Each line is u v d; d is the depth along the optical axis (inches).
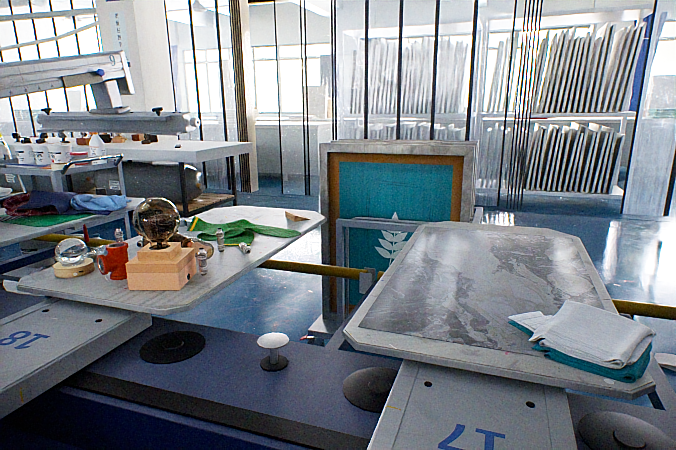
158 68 242.61
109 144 209.93
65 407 30.59
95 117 73.77
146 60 234.33
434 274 40.97
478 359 27.45
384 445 22.06
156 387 30.68
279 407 28.49
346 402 28.89
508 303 34.96
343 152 82.94
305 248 159.39
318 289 124.05
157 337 36.93
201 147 191.90
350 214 87.05
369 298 36.12
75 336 32.99
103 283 39.79
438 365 28.82
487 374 27.84
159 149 184.53
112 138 218.00
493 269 42.07
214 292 38.51
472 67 189.46
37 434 32.41
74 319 35.60
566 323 30.18
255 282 129.40
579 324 30.17
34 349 31.33
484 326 31.41
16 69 58.76
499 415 24.22
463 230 54.96
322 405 28.63
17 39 269.28
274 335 33.28
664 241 163.56
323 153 84.25
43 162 120.02
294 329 102.20
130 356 34.49
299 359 33.78
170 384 30.98
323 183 85.73
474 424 23.56
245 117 225.96
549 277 40.06
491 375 27.74
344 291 91.60
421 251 47.34
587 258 44.89
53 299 39.13
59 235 86.43
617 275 132.26
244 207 68.54
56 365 29.98
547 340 28.43
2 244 52.24
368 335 30.38
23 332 33.66
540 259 44.63
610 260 144.66
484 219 196.44
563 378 25.55
